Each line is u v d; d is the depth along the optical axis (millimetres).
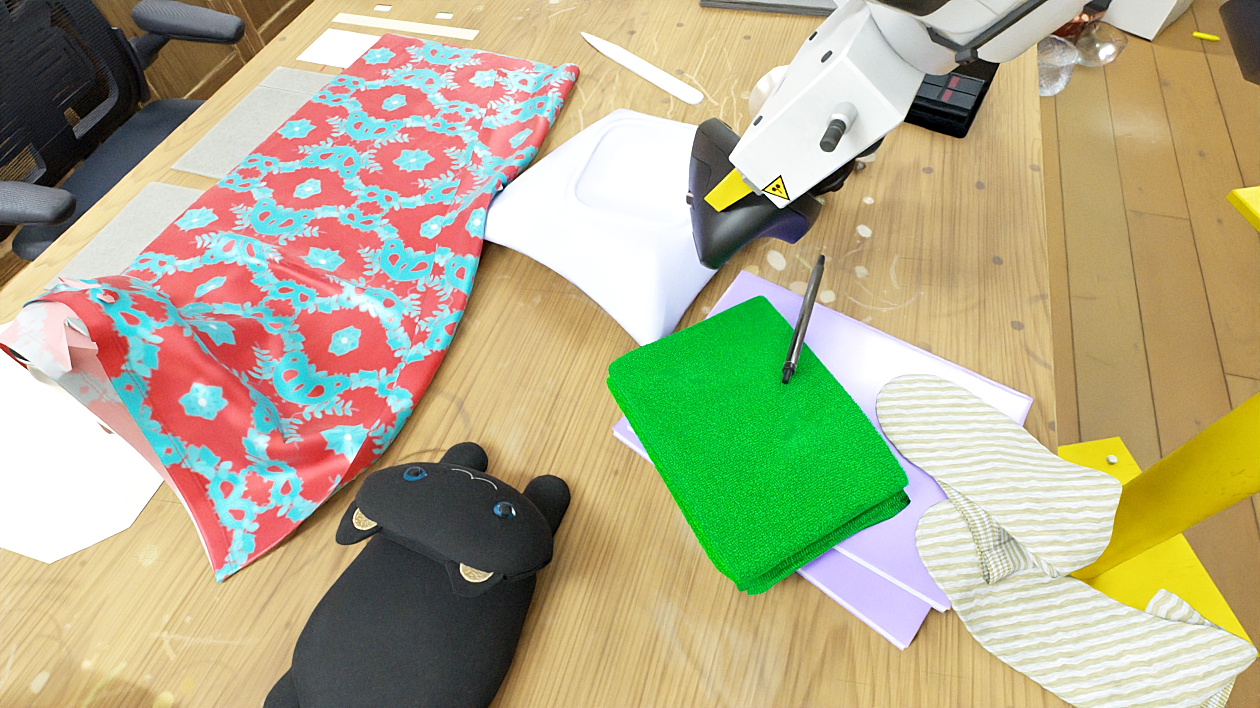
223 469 456
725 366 449
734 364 448
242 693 392
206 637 411
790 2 778
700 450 412
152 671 401
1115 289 1637
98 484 474
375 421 468
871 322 524
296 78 754
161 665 403
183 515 458
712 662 389
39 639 415
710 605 408
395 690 355
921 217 587
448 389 507
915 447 428
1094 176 1867
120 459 485
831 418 421
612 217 516
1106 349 1539
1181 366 1504
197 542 447
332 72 762
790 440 420
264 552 436
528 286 563
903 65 292
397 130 687
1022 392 482
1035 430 464
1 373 536
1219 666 361
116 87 1407
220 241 594
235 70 1965
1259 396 827
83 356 392
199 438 446
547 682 387
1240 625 1181
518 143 660
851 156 306
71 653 409
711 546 387
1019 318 519
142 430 426
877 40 287
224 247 592
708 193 430
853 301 537
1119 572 1243
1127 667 368
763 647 393
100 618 421
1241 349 1522
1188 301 1606
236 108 726
